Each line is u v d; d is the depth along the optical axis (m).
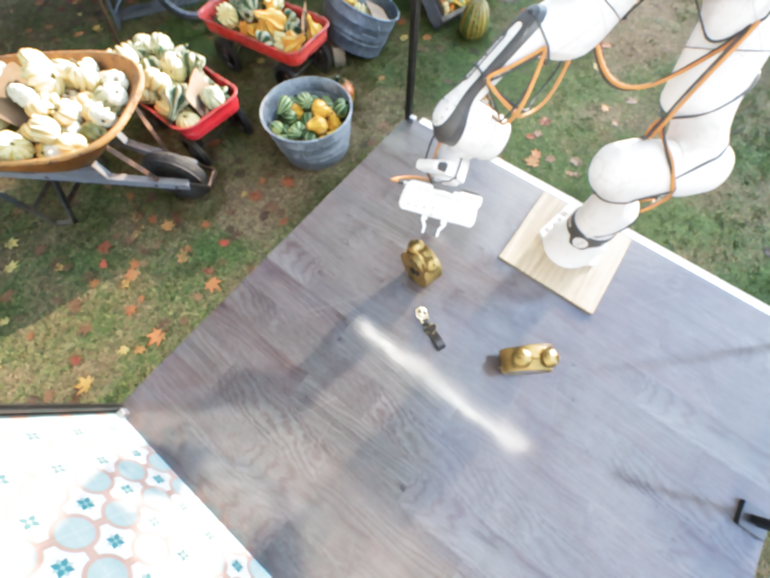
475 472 0.710
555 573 0.641
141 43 1.800
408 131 1.091
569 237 0.809
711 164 0.539
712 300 0.859
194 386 0.780
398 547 0.659
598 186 0.603
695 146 0.533
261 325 0.838
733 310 0.848
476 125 0.594
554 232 0.862
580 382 0.781
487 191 0.996
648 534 0.664
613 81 0.544
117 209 1.833
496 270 0.894
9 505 0.417
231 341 0.822
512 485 0.700
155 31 2.455
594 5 0.450
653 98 2.164
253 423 0.749
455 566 0.647
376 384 0.781
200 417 0.754
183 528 0.593
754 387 0.774
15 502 0.426
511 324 0.836
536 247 0.910
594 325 0.834
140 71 1.345
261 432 0.742
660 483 0.699
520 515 0.679
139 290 1.649
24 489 0.449
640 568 0.643
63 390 1.462
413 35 0.846
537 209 0.959
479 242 0.928
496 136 0.624
